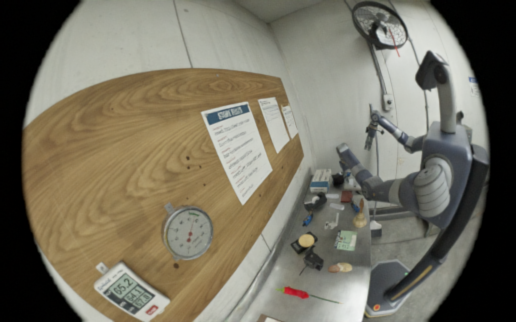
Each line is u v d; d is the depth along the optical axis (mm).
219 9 422
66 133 75
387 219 1089
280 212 661
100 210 127
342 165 728
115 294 75
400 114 709
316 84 1026
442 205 87
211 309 257
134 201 188
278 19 859
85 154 114
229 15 484
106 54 121
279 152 685
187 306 199
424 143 182
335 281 350
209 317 238
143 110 215
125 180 180
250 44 616
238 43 525
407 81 545
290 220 712
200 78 339
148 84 219
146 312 102
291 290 372
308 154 1210
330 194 838
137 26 161
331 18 647
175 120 278
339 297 279
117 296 76
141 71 208
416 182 169
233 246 373
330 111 1070
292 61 1027
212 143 363
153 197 222
